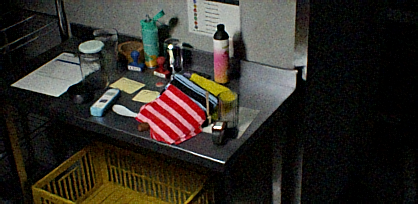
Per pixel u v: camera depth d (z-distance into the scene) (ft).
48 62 7.540
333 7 6.968
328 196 8.674
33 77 7.196
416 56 10.215
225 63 6.728
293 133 7.150
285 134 6.948
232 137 5.905
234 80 6.946
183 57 7.368
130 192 8.878
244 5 6.710
